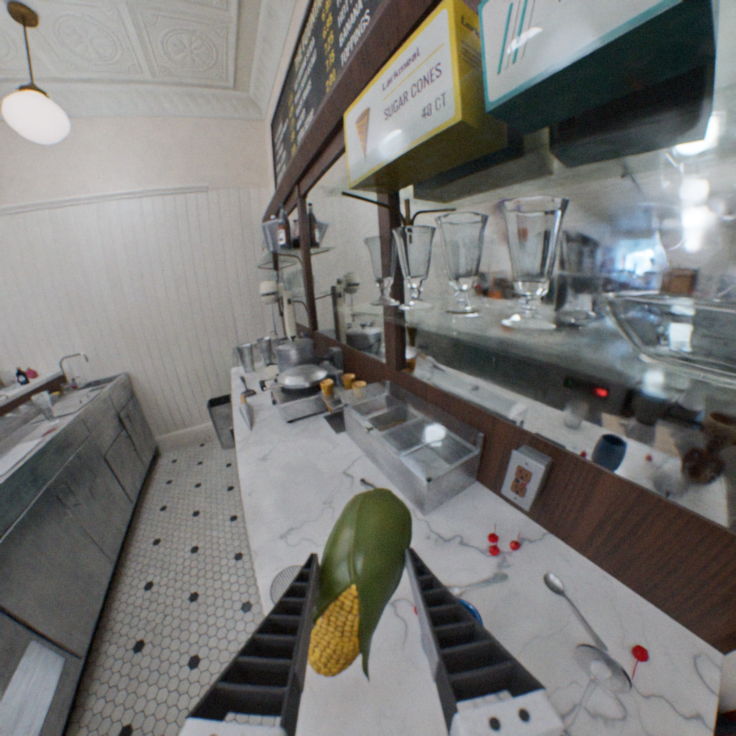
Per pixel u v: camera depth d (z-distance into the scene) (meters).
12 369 1.287
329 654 0.114
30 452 0.710
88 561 0.798
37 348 1.367
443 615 0.106
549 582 0.324
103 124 1.180
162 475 1.830
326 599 0.131
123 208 1.457
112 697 0.526
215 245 1.925
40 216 1.159
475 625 0.094
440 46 0.227
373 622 0.127
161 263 1.742
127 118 1.246
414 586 0.127
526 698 0.058
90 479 1.016
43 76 0.803
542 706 0.054
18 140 0.934
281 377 0.965
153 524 1.355
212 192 1.766
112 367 1.734
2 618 0.391
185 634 0.792
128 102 1.183
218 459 2.074
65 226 1.272
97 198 1.327
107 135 1.221
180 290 1.886
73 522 0.802
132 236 1.558
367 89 0.364
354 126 0.431
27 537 0.564
